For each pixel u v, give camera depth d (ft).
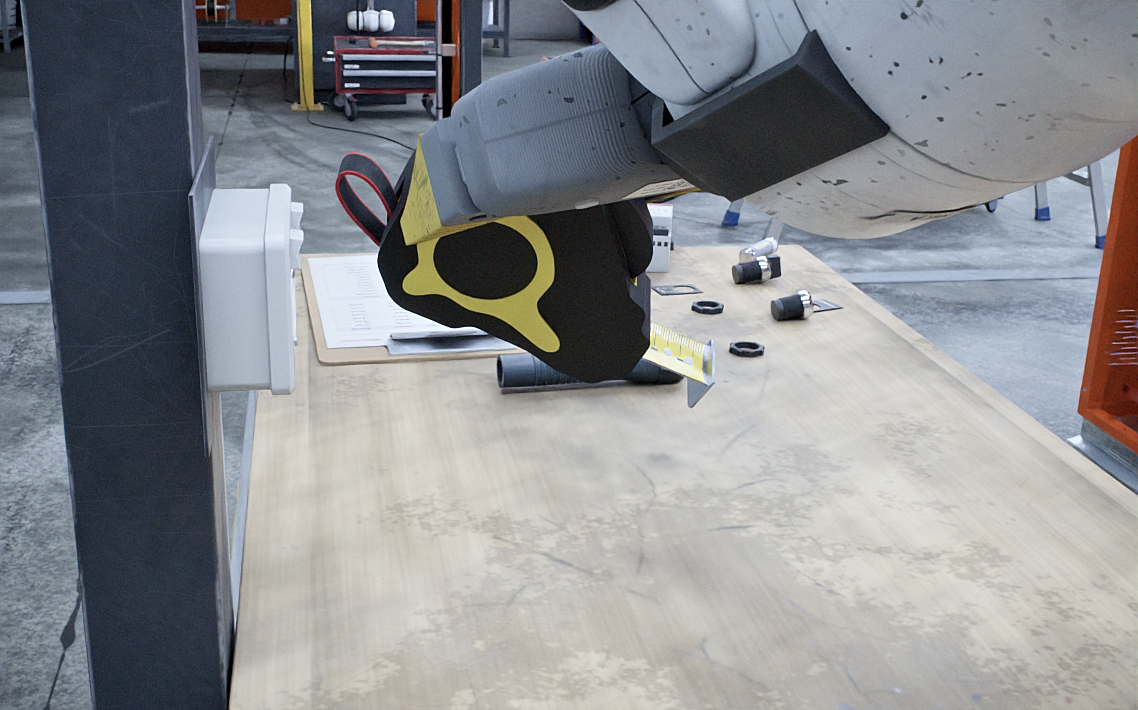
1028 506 2.980
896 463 3.183
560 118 0.983
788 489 3.026
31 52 1.863
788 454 3.215
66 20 1.858
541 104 0.985
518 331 1.423
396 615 2.455
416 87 24.709
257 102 26.459
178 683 2.224
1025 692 2.280
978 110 0.690
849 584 2.618
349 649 2.342
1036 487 3.078
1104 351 10.777
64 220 1.946
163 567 2.151
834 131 0.735
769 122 0.754
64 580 8.438
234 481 9.892
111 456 2.075
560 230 1.324
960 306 14.704
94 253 1.969
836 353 3.933
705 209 18.792
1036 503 2.996
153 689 2.219
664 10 0.769
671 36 0.779
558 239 1.332
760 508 2.928
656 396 3.555
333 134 23.409
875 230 0.862
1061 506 2.985
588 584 2.586
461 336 3.930
